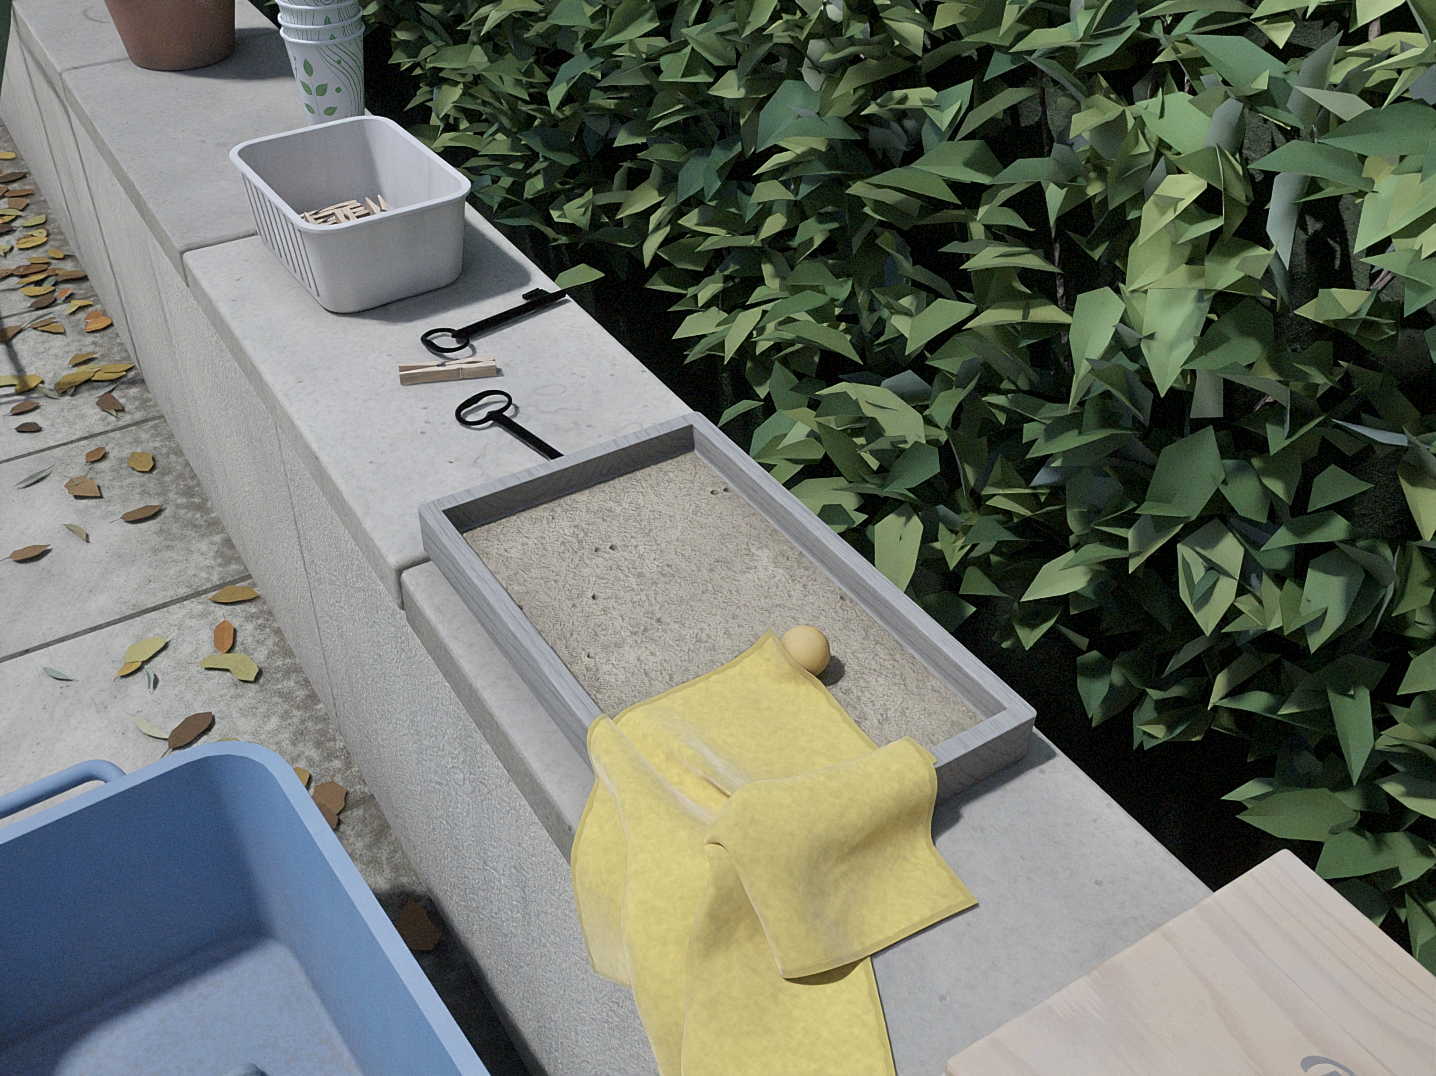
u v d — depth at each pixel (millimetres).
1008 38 917
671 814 671
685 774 717
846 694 771
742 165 1478
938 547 1111
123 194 1599
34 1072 1167
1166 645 1061
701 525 887
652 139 1374
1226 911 563
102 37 1606
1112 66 965
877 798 681
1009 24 903
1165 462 849
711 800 705
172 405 1829
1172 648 1047
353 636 1232
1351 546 815
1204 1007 528
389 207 1249
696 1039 616
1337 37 704
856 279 1219
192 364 1551
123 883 1182
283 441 1221
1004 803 732
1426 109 687
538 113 1534
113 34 1615
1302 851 1090
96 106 1441
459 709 972
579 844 707
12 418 1948
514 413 1009
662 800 678
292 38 1293
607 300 1885
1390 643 943
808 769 725
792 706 761
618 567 852
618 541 872
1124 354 875
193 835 1204
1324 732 900
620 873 688
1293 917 561
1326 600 815
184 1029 1204
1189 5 809
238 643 1602
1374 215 718
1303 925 558
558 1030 1034
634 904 653
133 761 1456
